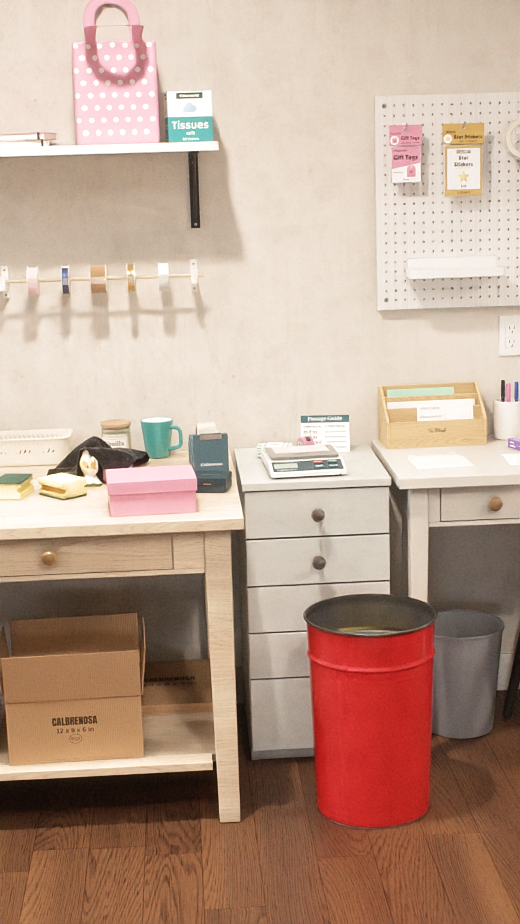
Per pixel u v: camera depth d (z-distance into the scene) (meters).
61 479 3.524
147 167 3.892
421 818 3.453
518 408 3.977
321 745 3.433
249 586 3.684
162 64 3.840
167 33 3.825
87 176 3.887
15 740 3.436
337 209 3.945
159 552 3.319
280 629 3.698
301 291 3.984
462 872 3.191
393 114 3.880
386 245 3.950
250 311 3.987
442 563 4.167
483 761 3.760
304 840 3.361
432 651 3.405
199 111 3.701
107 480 3.327
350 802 3.405
